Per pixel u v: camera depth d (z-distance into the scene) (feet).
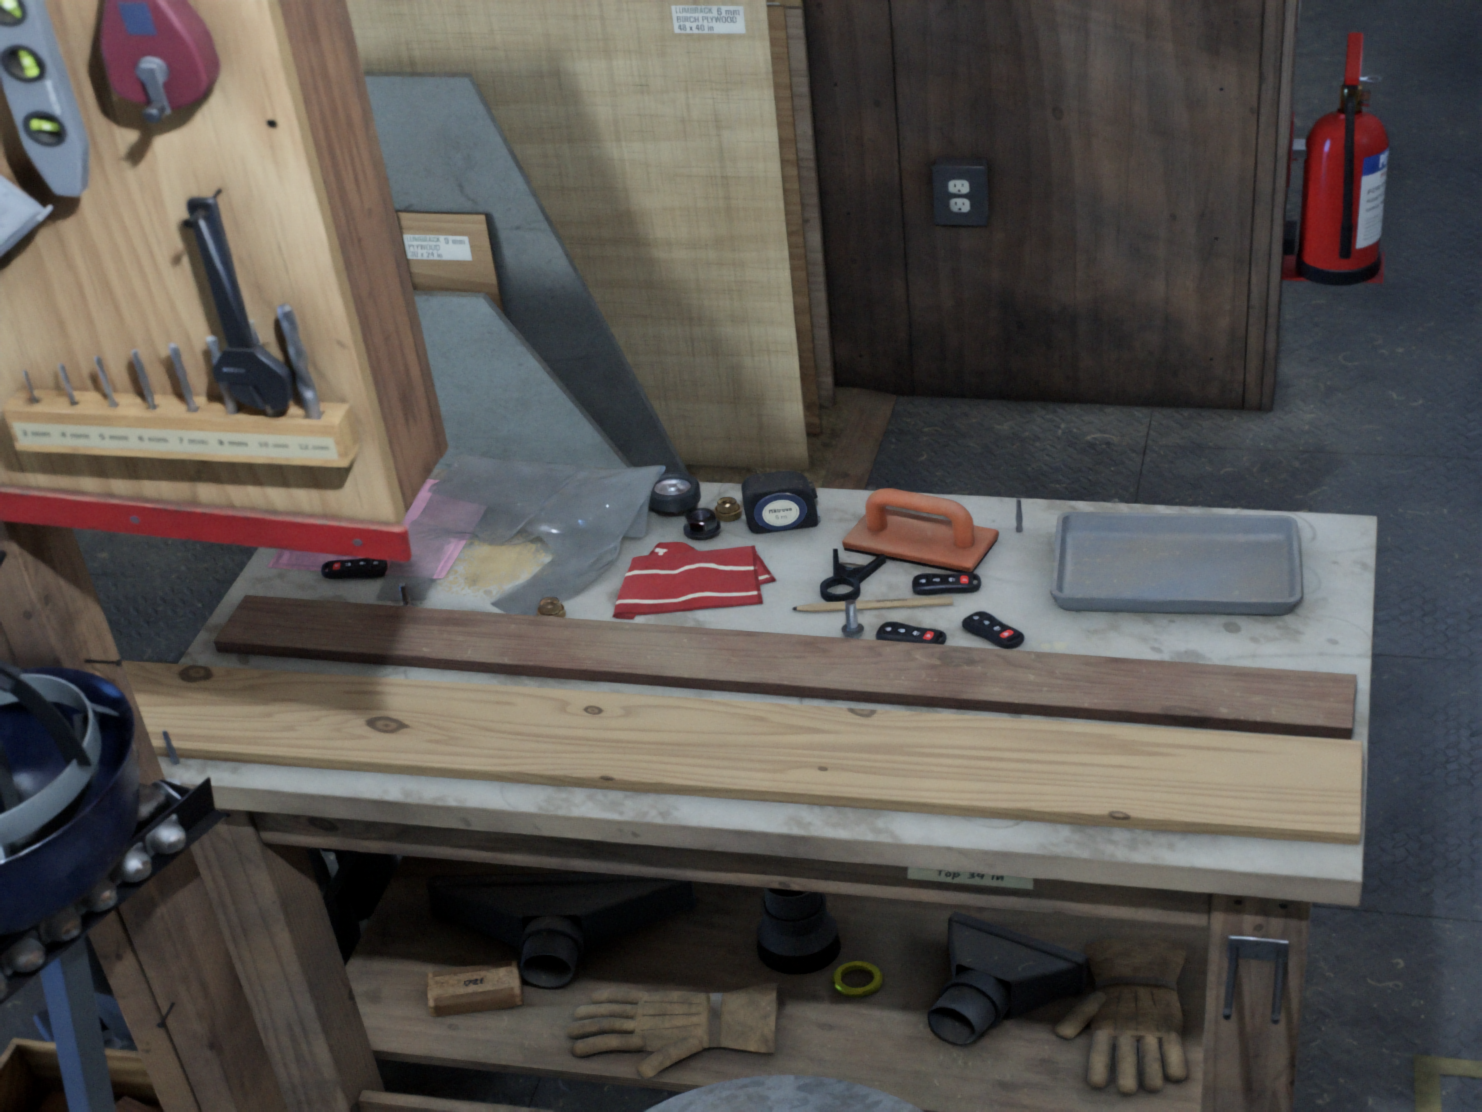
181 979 7.988
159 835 7.200
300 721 8.013
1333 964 10.398
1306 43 18.489
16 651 7.025
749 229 12.926
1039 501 8.844
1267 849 7.196
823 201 13.794
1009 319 14.080
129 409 6.080
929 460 14.009
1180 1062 8.900
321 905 8.756
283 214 5.656
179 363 5.949
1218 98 12.834
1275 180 13.099
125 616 13.357
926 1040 9.184
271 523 6.312
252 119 5.490
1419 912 10.617
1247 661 7.956
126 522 6.423
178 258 5.813
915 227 13.784
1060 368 14.242
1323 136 12.927
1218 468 13.689
